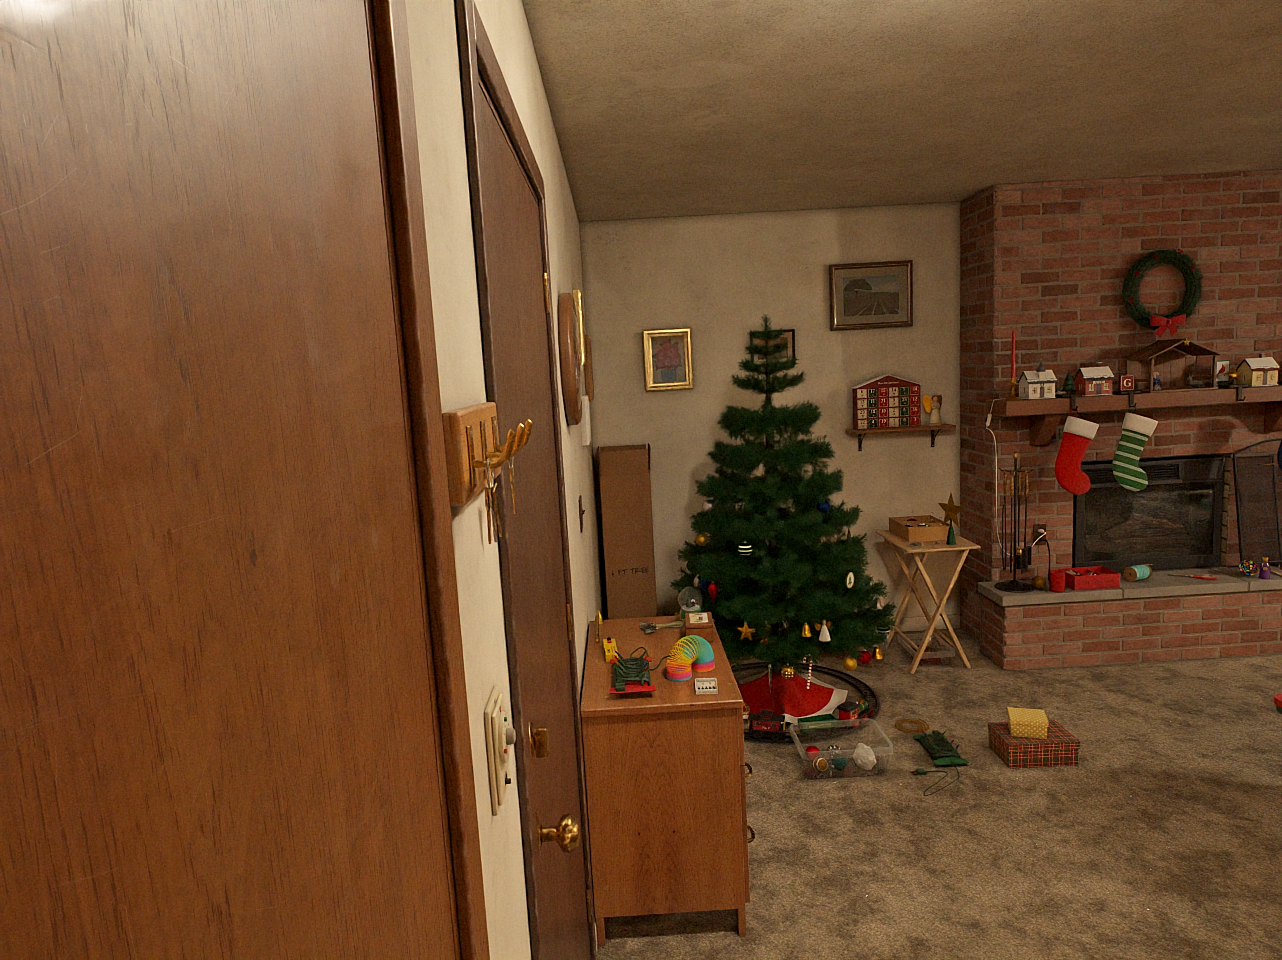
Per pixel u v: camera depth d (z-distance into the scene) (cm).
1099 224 406.4
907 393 449.3
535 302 166.8
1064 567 430.5
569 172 329.7
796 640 344.5
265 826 34.2
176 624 28.4
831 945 225.8
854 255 446.7
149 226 28.1
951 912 236.2
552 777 146.8
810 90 245.2
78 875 22.7
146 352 27.5
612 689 225.8
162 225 28.9
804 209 441.0
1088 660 410.7
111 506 25.1
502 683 97.4
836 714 371.0
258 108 37.6
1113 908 234.2
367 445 50.9
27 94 22.5
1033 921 230.8
